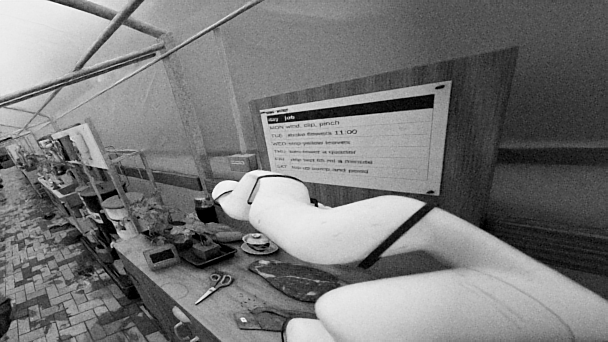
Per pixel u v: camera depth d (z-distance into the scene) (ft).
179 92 3.996
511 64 1.458
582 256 1.619
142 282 4.488
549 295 0.677
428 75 1.733
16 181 36.847
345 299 0.896
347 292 0.915
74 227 12.875
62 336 6.328
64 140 6.664
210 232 3.479
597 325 0.637
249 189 1.760
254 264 3.260
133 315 6.225
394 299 0.822
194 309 2.966
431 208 0.880
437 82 1.714
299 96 2.483
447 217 0.852
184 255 3.976
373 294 0.862
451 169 1.876
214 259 3.486
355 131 2.244
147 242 4.708
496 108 1.575
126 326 5.980
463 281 0.778
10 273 10.413
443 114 1.764
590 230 1.582
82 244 10.780
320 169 2.678
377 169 2.255
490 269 0.774
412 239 0.900
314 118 2.468
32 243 12.692
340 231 0.980
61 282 8.597
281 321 2.469
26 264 10.709
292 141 2.774
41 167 23.247
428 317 0.764
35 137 22.616
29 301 8.162
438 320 0.753
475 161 1.759
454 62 1.616
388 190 2.269
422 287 0.813
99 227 8.036
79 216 12.111
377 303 0.837
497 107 1.570
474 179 1.807
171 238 4.168
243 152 3.516
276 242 1.203
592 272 1.619
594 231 1.569
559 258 1.700
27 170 23.454
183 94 4.012
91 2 3.417
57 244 11.596
